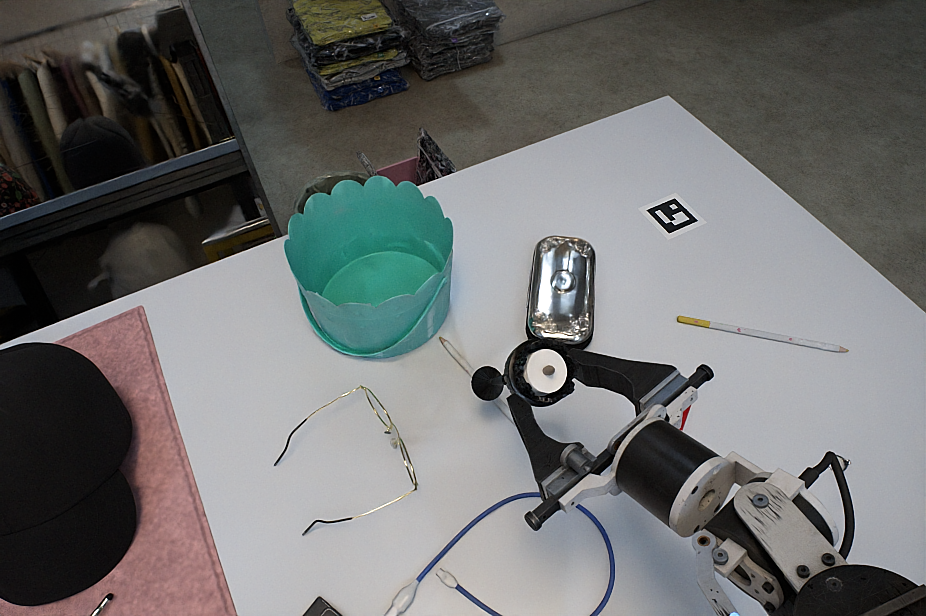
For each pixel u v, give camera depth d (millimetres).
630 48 2331
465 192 870
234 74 2320
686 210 834
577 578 558
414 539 584
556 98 2151
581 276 728
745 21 2433
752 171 877
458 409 666
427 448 640
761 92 2141
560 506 398
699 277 764
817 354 691
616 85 2188
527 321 701
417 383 687
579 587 553
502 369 694
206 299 770
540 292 717
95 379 602
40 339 741
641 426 394
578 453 397
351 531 591
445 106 2144
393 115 2124
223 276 792
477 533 586
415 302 631
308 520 598
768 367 683
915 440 623
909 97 2106
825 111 2067
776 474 337
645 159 900
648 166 890
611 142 925
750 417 647
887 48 2296
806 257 777
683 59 2277
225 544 586
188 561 575
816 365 682
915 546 560
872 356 686
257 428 660
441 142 2026
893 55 2267
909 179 1854
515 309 744
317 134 2076
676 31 2398
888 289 742
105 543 563
